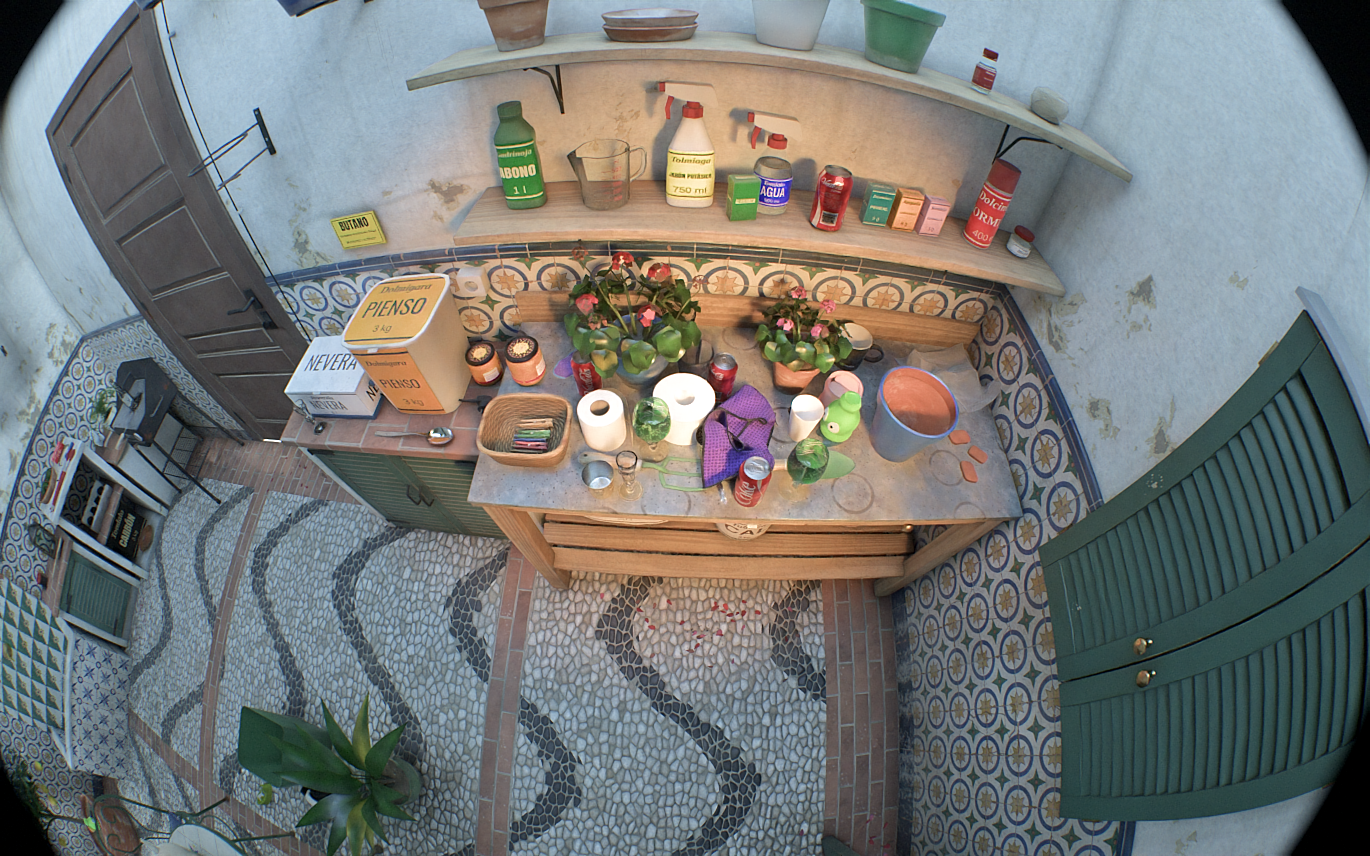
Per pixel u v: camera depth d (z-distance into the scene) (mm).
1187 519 392
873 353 1186
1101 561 585
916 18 419
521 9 466
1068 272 757
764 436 1034
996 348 1073
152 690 1098
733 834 1176
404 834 1079
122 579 1265
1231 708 198
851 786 1253
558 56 500
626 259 904
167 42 298
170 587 1454
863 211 793
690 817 1216
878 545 1491
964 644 1100
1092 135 567
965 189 817
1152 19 236
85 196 498
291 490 1841
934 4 486
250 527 1712
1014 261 792
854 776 1273
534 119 769
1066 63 482
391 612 1572
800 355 926
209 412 1756
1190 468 391
